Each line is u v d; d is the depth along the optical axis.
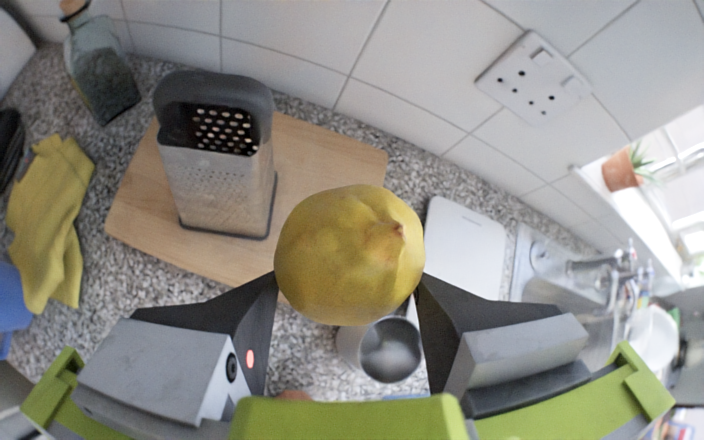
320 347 0.378
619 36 0.171
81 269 0.286
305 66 0.389
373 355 0.391
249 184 0.234
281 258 0.100
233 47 0.370
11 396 0.256
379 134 0.488
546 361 0.059
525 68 0.272
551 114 0.318
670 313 0.698
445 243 0.452
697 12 0.077
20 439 0.195
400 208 0.097
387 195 0.098
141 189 0.334
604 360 0.591
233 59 0.395
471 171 0.524
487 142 0.435
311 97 0.453
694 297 0.688
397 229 0.083
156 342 0.060
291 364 0.361
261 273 0.360
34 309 0.227
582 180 0.403
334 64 0.375
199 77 0.155
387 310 0.095
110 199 0.334
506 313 0.076
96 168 0.334
